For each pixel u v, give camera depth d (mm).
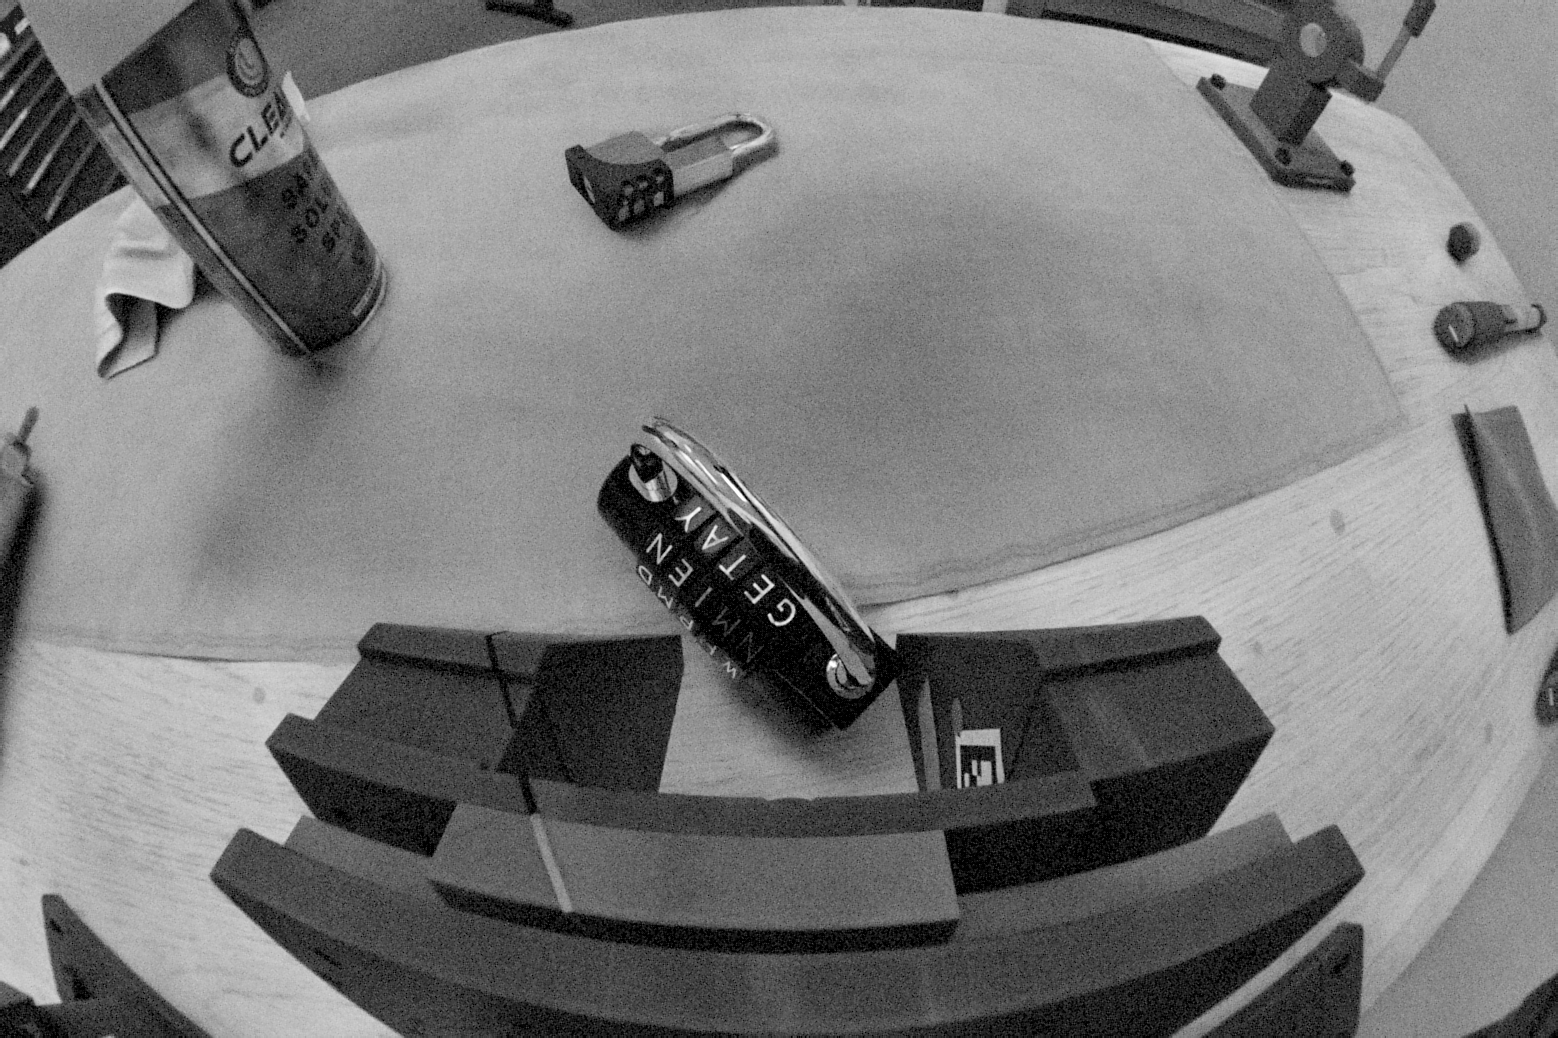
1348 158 326
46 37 58
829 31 321
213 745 137
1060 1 534
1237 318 229
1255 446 198
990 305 225
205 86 108
